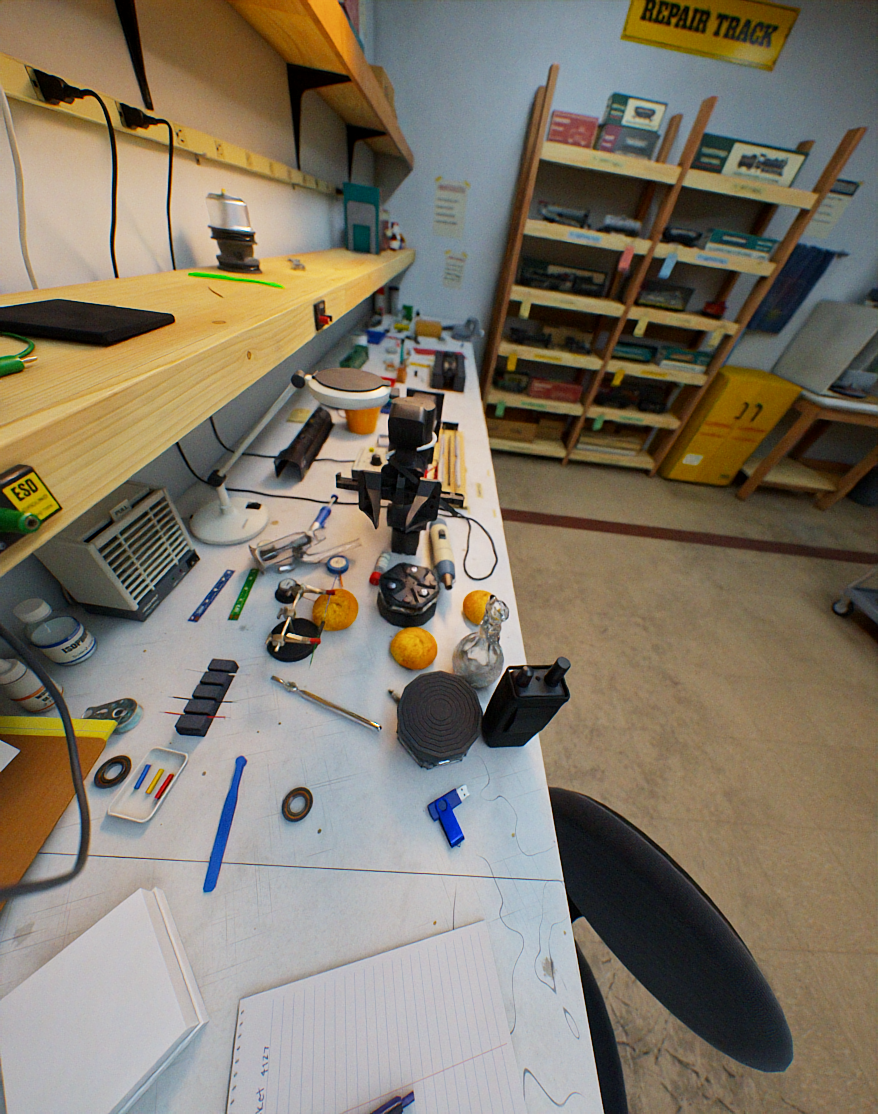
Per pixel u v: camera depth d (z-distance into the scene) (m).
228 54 0.796
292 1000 0.309
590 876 0.515
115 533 0.481
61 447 0.236
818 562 2.562
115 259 0.553
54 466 0.233
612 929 0.513
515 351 2.579
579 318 2.780
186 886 0.355
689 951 0.423
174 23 0.644
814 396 2.599
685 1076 0.852
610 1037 0.561
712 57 1.952
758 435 2.905
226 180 0.838
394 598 0.585
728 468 3.115
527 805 0.444
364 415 1.084
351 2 1.078
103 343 0.342
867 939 1.077
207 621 0.577
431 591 0.608
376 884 0.374
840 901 1.137
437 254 2.559
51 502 0.226
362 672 0.546
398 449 0.469
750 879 1.149
